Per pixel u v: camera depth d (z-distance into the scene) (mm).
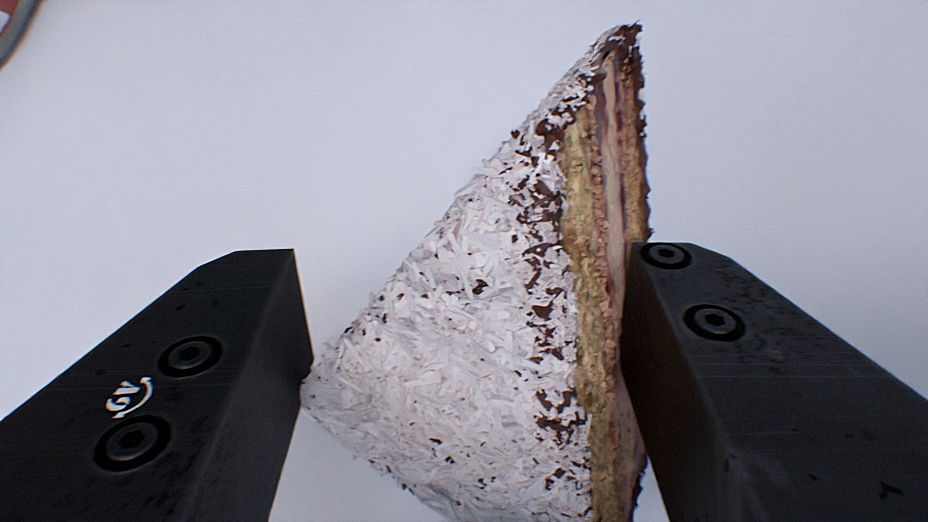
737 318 90
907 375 207
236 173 215
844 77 207
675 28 209
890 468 68
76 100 217
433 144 213
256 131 215
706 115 209
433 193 213
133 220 217
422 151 213
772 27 208
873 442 71
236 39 215
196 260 216
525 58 211
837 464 68
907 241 207
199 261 216
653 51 210
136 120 217
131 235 217
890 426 73
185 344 87
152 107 216
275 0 214
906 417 74
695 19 209
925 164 207
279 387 99
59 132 218
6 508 66
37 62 218
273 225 215
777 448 70
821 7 208
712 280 98
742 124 209
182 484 68
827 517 63
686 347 85
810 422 73
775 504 64
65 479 69
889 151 207
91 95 217
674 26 209
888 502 64
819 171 208
